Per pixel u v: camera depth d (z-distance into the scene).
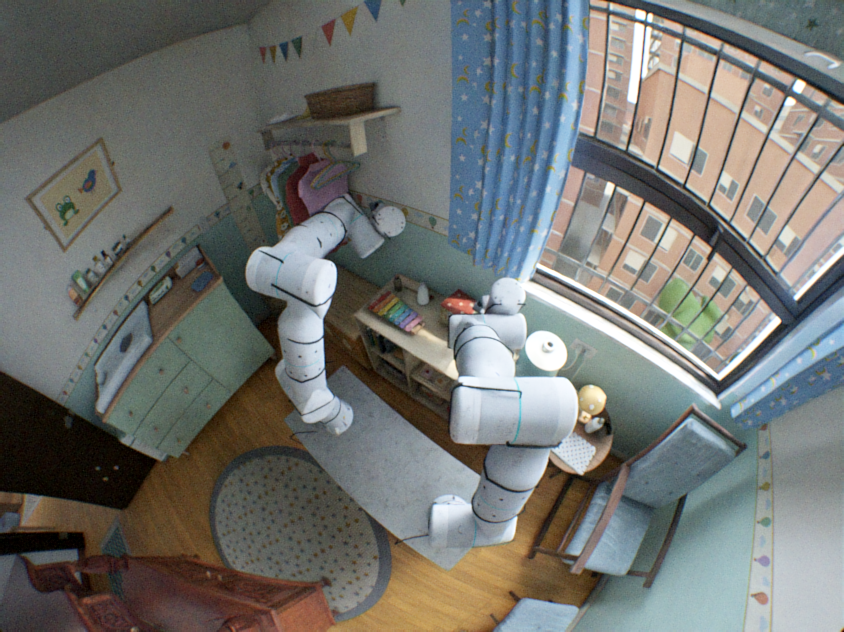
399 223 0.799
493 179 0.617
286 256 0.462
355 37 0.567
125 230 0.742
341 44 0.612
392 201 1.122
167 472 1.100
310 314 0.497
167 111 0.602
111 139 0.361
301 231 0.530
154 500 0.871
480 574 0.916
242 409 1.573
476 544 0.426
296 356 0.532
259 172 1.453
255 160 1.373
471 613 0.717
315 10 0.472
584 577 0.742
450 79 0.583
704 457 0.446
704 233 0.398
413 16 0.431
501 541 0.422
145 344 0.831
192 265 1.217
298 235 0.526
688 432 0.505
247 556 0.861
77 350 0.511
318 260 0.475
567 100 0.356
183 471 1.158
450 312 1.100
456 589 0.856
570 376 1.140
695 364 0.633
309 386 0.608
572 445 0.910
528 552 0.973
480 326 0.581
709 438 0.437
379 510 0.784
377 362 1.702
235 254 1.610
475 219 0.774
